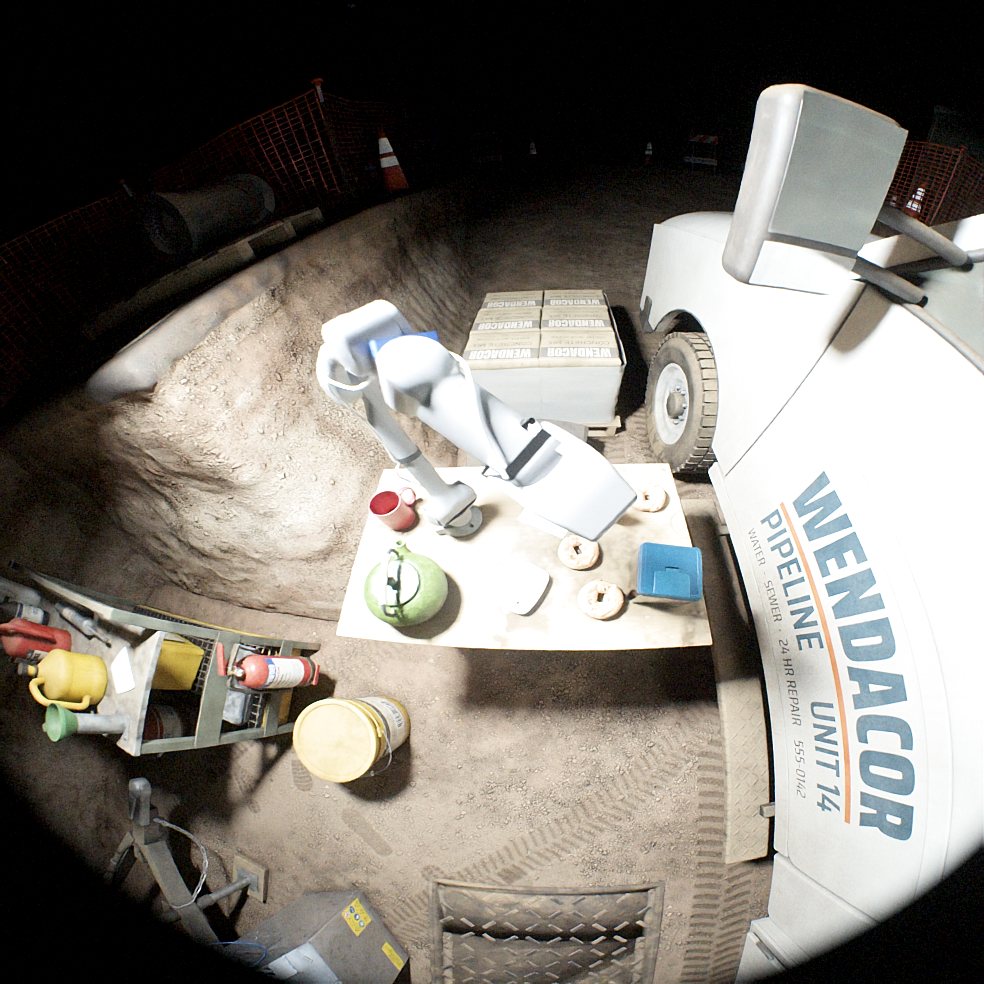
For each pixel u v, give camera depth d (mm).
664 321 1503
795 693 589
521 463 274
